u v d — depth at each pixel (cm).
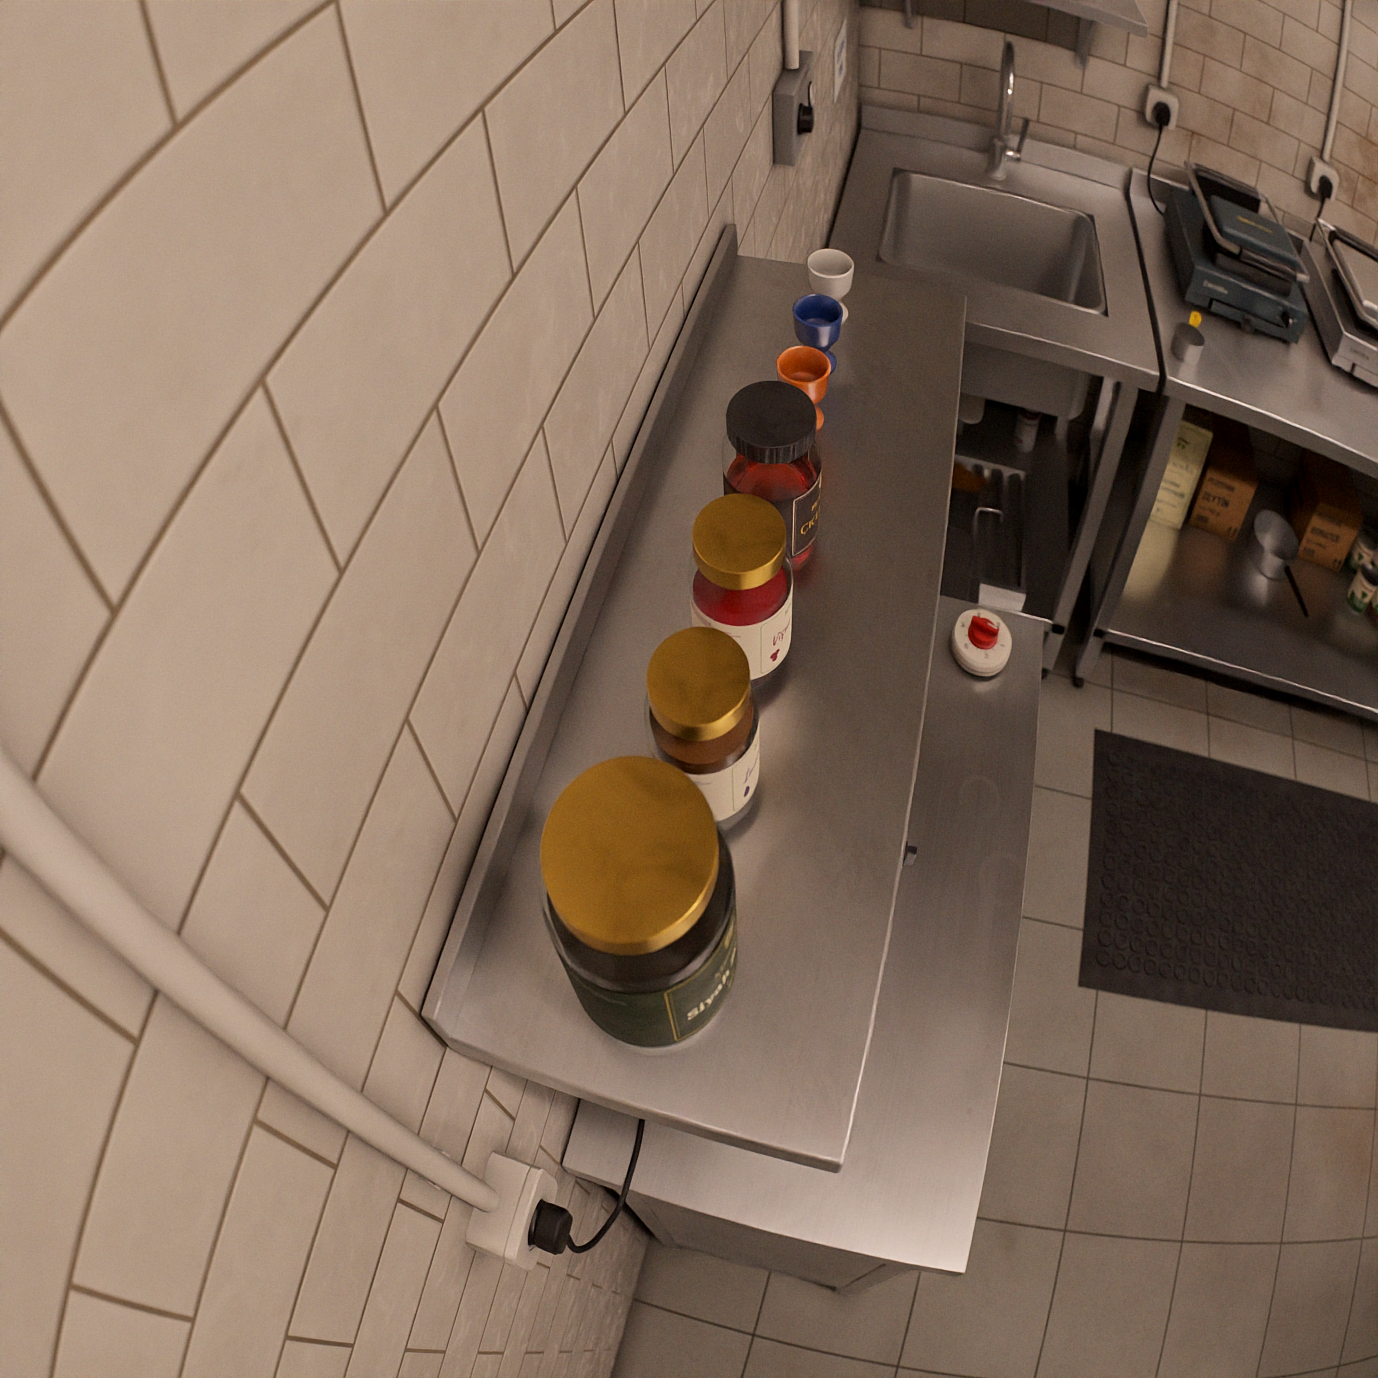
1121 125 172.5
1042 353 154.8
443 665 50.6
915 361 84.7
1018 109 180.9
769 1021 55.2
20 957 22.3
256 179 27.5
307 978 40.8
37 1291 21.5
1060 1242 156.6
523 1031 55.9
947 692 117.1
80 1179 24.9
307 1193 42.1
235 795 33.8
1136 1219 156.0
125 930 25.3
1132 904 190.9
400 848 48.8
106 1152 26.5
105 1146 26.5
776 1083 53.2
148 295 24.0
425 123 37.0
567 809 46.4
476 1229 66.6
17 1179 21.4
